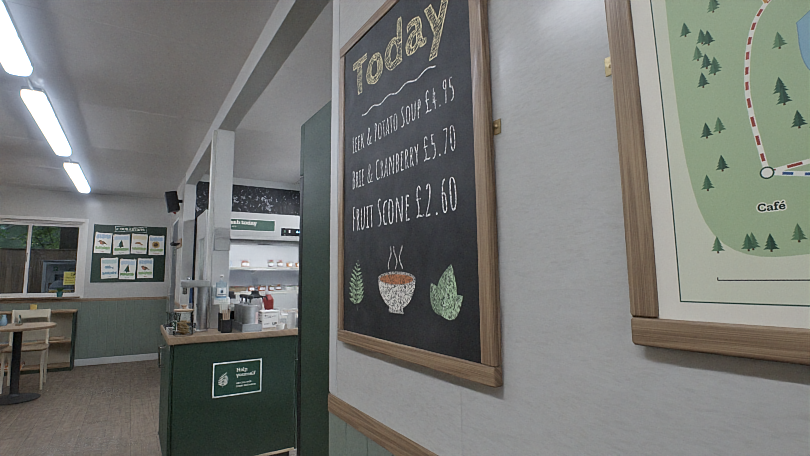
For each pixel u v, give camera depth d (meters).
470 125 0.703
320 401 1.566
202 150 3.769
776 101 0.358
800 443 0.341
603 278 0.505
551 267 0.569
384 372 0.917
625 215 0.466
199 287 2.799
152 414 3.773
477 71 0.688
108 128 3.418
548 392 0.561
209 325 2.911
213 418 2.543
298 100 2.942
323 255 1.617
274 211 5.465
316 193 1.716
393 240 0.888
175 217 5.894
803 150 0.341
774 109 0.359
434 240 0.769
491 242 0.645
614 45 0.487
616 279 0.491
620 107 0.477
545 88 0.594
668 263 0.429
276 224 4.742
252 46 2.228
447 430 0.730
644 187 0.450
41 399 4.169
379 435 0.908
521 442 0.593
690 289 0.410
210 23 2.010
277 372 2.783
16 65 2.188
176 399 2.449
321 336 1.590
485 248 0.650
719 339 0.382
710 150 0.402
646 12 0.461
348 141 1.106
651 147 0.450
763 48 0.368
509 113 0.650
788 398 0.350
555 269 0.564
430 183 0.789
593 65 0.531
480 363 0.651
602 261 0.507
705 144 0.406
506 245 0.640
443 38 0.780
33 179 5.162
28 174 4.902
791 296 0.343
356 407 1.017
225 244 3.021
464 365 0.674
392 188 0.904
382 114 0.960
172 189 5.919
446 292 0.731
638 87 0.463
